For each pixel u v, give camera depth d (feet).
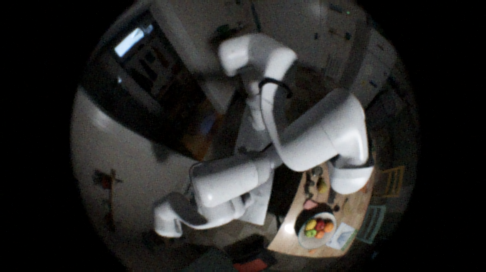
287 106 5.612
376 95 2.885
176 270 1.449
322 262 1.933
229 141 5.553
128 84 3.619
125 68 3.370
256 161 0.650
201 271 1.587
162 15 0.961
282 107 0.656
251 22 4.539
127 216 1.573
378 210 1.807
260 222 1.921
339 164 0.354
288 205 3.871
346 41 2.587
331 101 0.315
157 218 0.705
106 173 1.117
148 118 6.088
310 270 1.877
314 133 0.365
